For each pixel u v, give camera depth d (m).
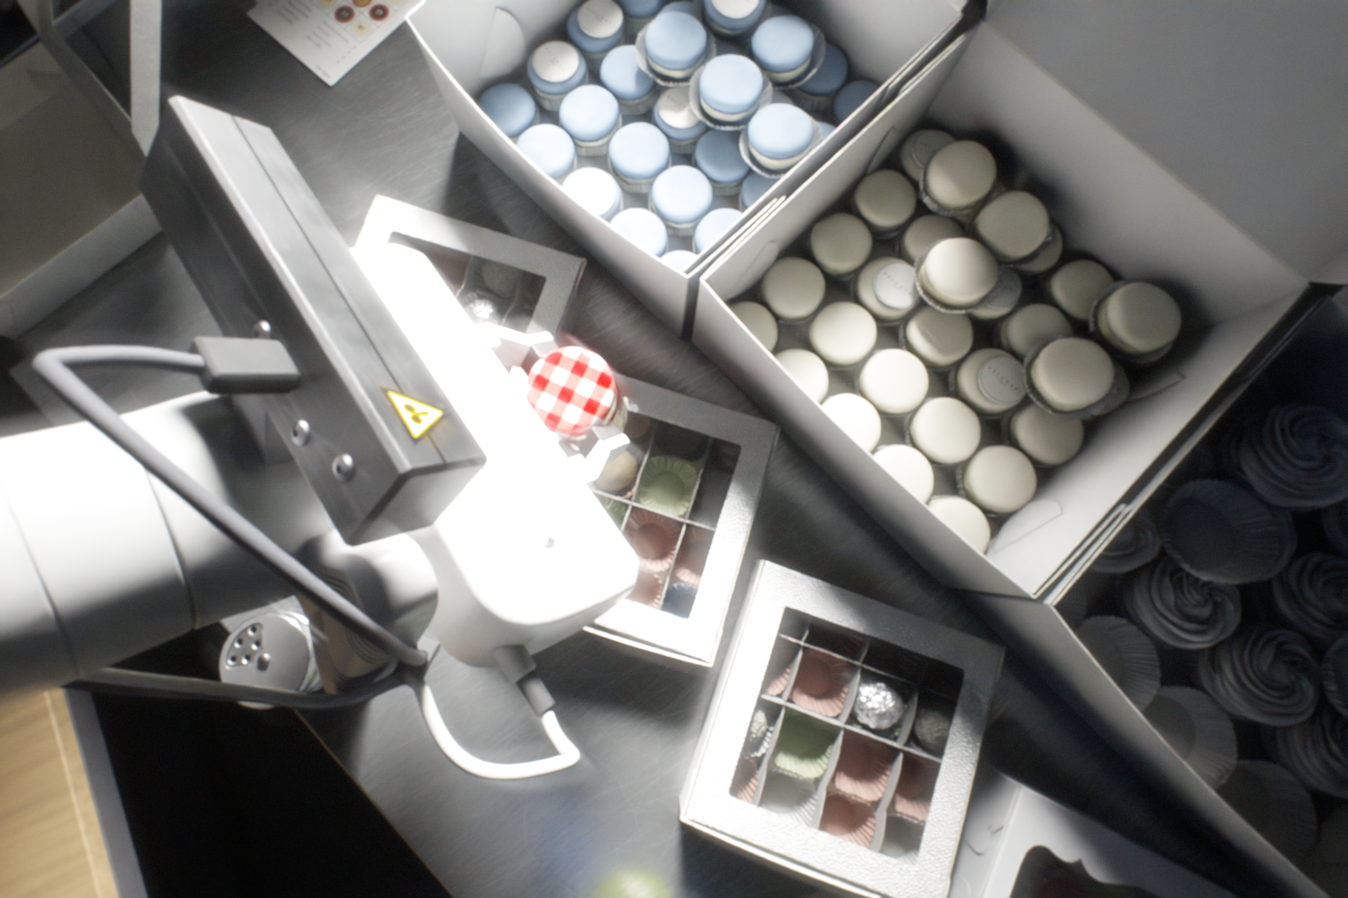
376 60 0.509
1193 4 0.349
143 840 1.220
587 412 0.302
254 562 0.182
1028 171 0.442
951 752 0.378
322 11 0.516
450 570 0.212
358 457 0.134
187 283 0.473
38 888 0.497
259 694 0.214
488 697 0.419
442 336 0.273
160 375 0.460
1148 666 0.409
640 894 0.397
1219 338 0.395
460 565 0.207
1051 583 0.338
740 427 0.416
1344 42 0.329
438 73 0.416
